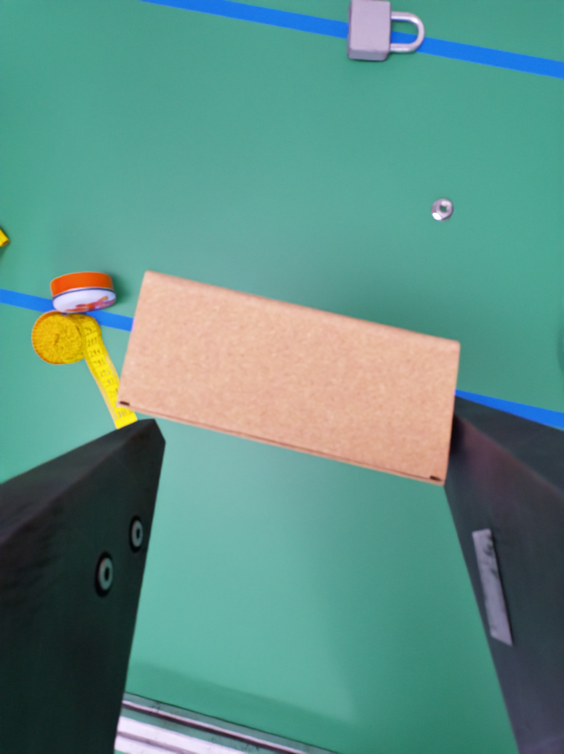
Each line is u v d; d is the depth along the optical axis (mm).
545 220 401
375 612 434
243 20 411
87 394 443
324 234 417
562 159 397
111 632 94
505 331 410
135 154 425
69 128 429
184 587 447
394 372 104
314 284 420
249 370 105
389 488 426
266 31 410
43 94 429
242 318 105
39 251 438
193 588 446
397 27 401
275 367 105
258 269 423
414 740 438
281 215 419
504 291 408
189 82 418
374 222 413
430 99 403
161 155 424
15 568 67
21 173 435
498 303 409
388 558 430
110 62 422
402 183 409
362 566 432
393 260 413
